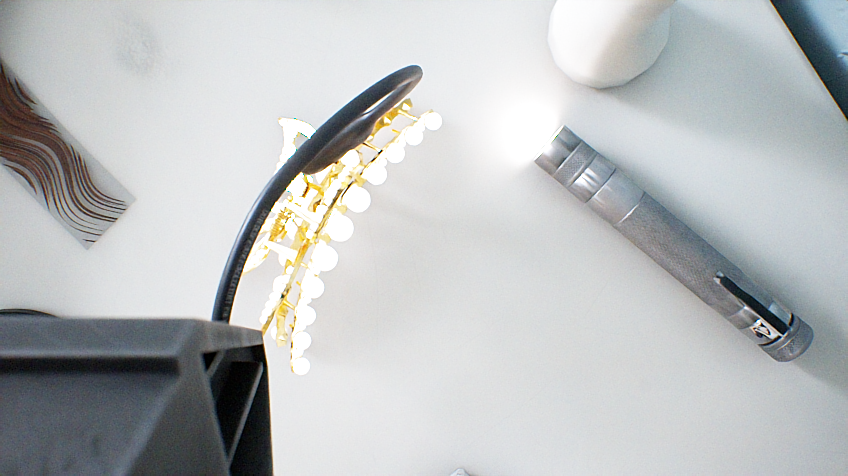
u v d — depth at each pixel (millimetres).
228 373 125
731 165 245
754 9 242
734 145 245
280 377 256
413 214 251
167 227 255
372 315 253
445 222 250
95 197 256
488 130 248
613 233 248
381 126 240
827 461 248
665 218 230
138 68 253
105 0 252
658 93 245
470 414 253
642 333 249
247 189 253
